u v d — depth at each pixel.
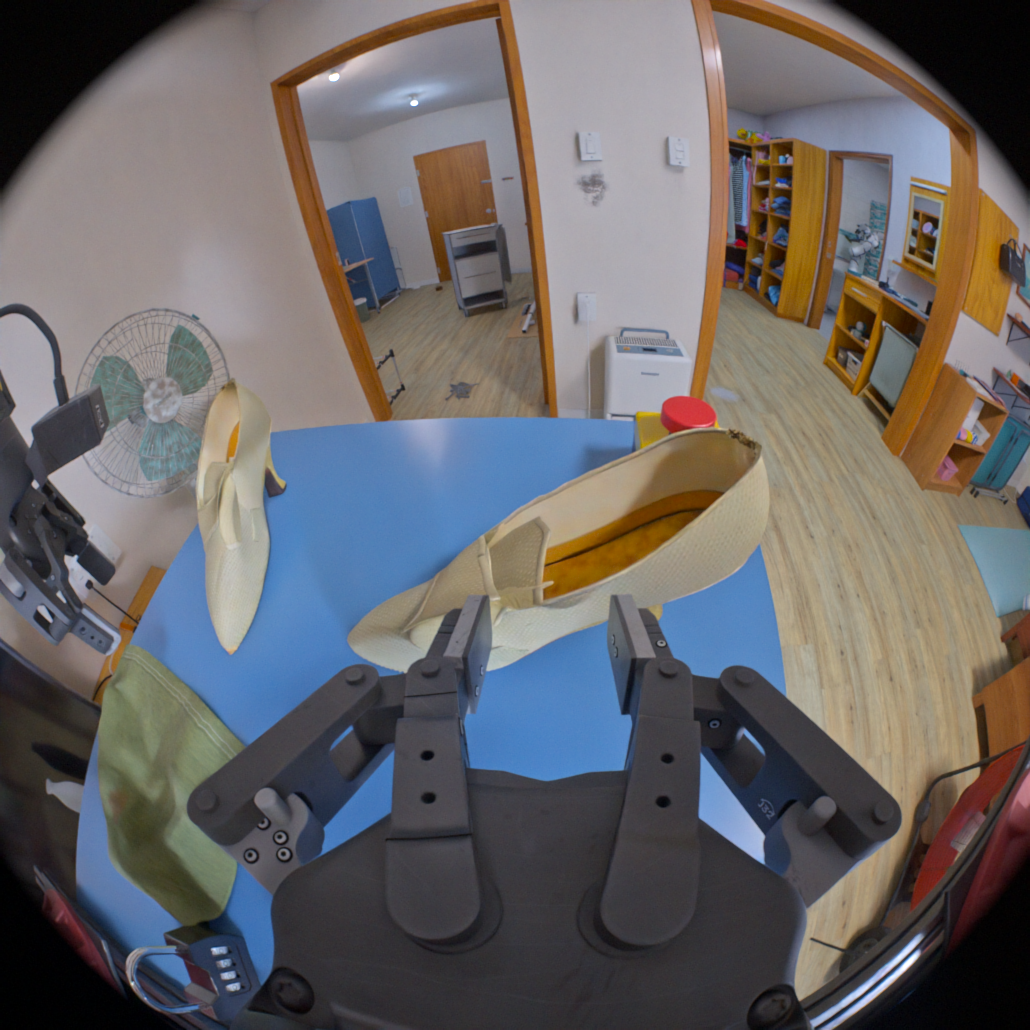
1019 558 0.702
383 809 0.158
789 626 0.989
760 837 0.119
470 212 3.825
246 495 0.260
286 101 0.594
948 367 0.850
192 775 0.144
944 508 1.113
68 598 0.099
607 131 0.755
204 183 0.567
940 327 0.790
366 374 1.798
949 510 1.096
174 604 0.269
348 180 3.235
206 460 0.268
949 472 1.081
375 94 1.628
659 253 1.107
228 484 0.238
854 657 0.851
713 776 0.150
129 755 0.144
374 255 3.699
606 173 0.895
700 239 1.015
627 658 0.091
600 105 0.671
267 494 0.357
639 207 0.978
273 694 0.208
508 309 3.245
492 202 3.686
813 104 0.913
